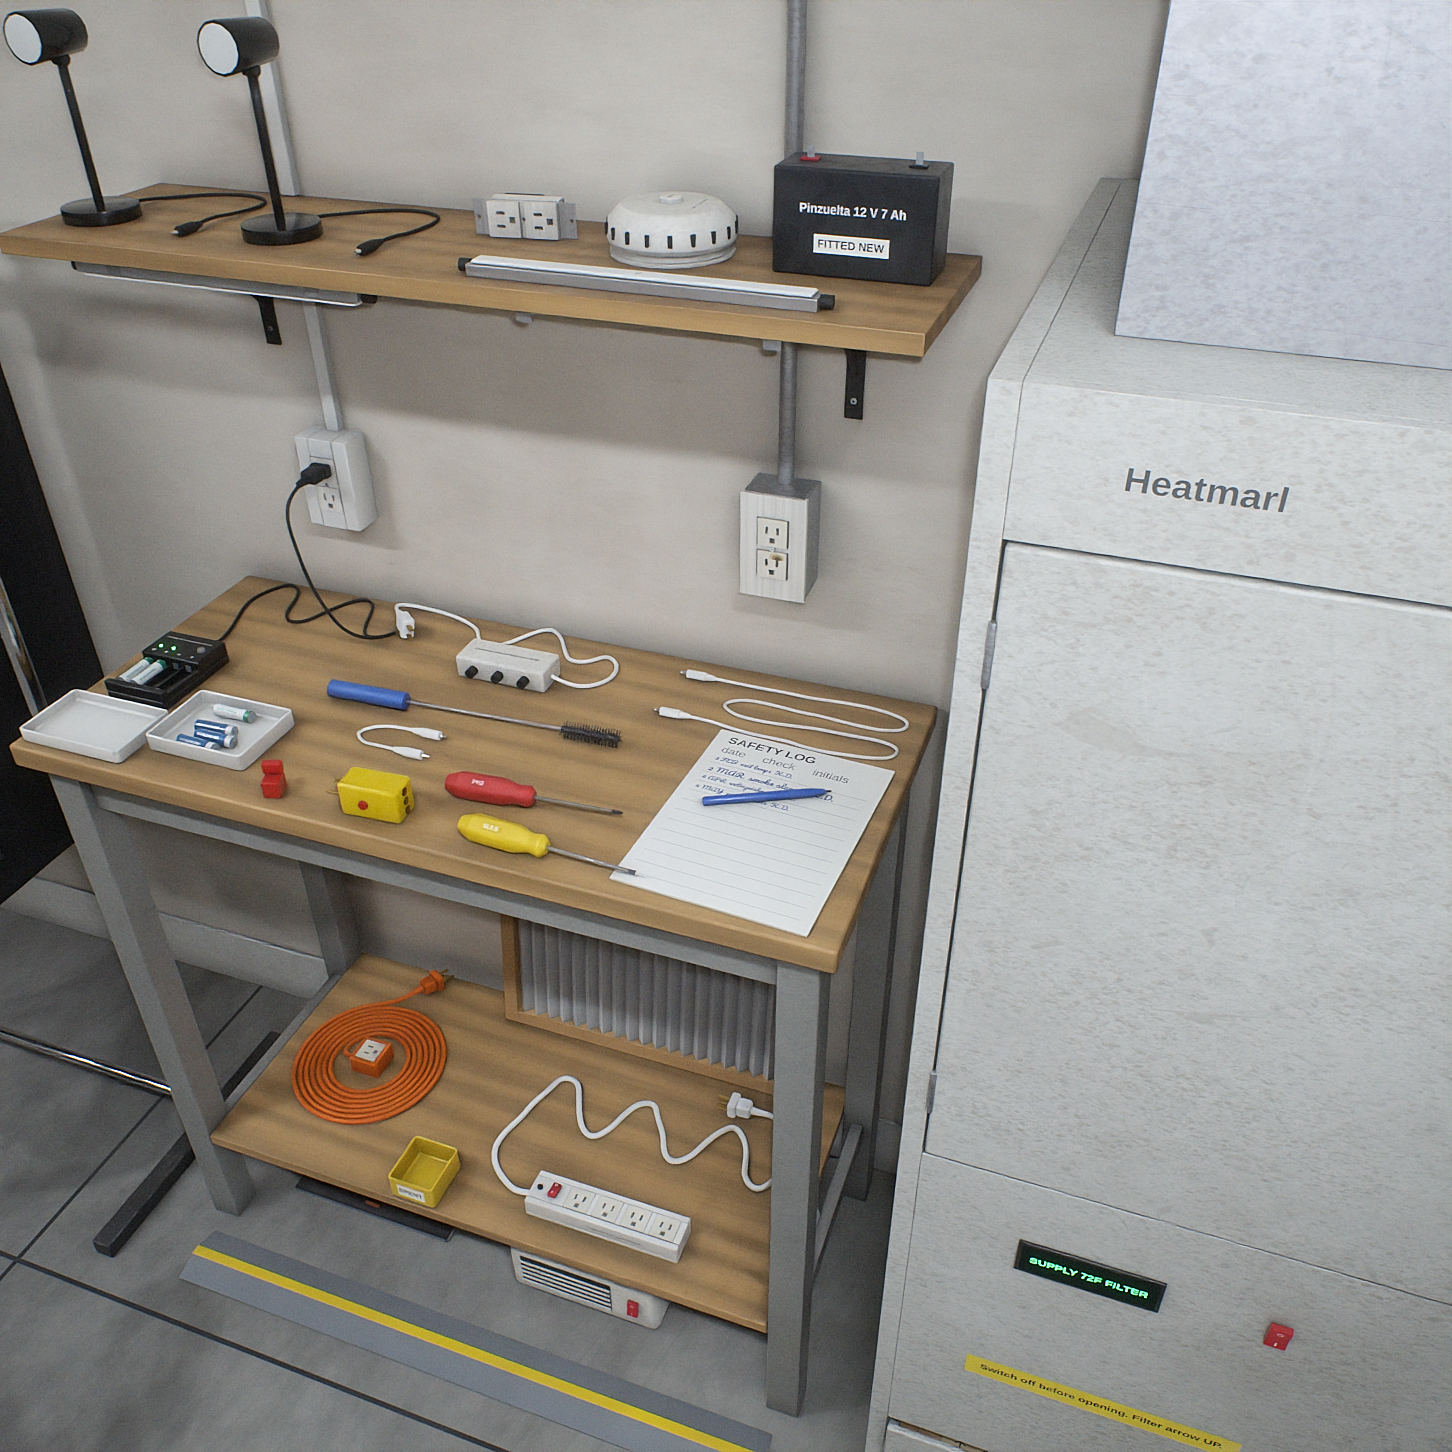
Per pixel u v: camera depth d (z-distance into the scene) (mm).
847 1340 1825
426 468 1616
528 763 1445
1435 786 781
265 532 1770
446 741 1481
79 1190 2033
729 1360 1802
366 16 1327
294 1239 1960
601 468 1527
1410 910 833
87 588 1961
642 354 1428
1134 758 842
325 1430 1726
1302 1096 949
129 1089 2196
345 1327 1837
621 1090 1940
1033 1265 1163
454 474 1606
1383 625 738
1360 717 773
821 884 1273
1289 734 795
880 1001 1753
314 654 1638
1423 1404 1090
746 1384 1774
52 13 1264
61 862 2408
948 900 967
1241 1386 1160
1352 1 669
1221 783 830
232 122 1446
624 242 1213
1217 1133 999
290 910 2237
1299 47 688
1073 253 956
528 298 1160
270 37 1218
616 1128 1884
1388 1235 995
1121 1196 1075
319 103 1397
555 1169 1827
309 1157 1845
